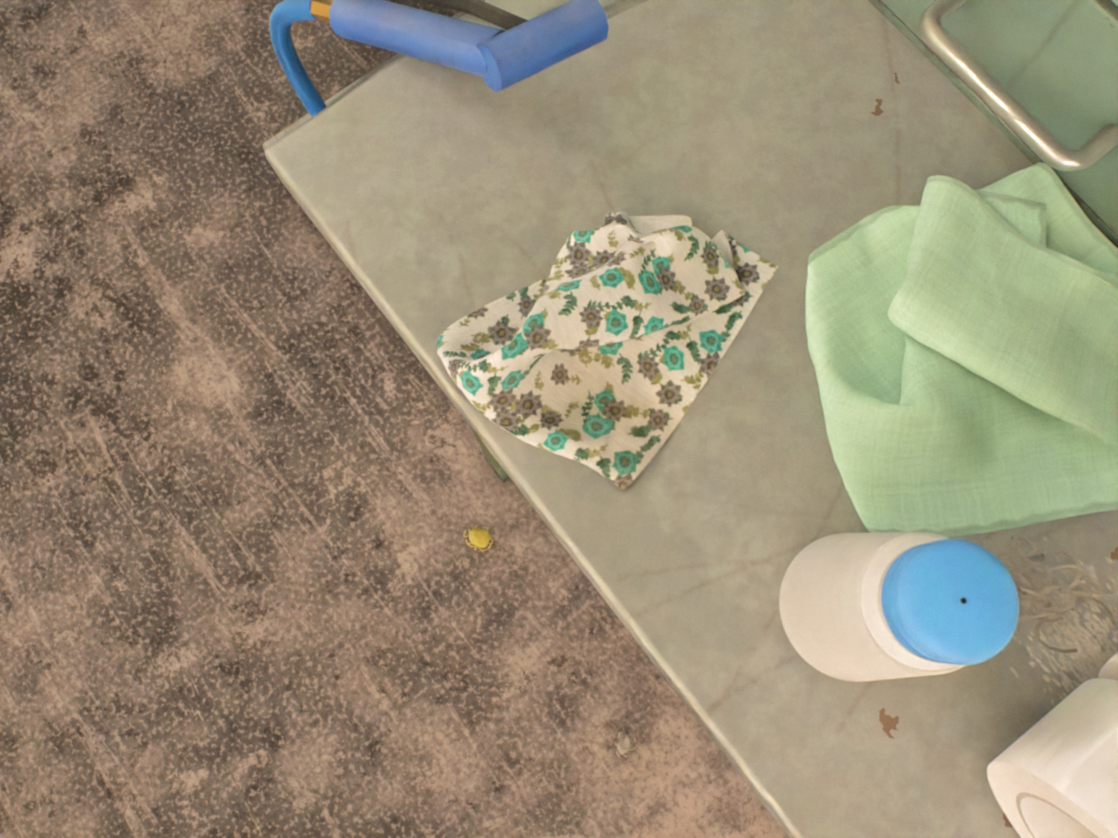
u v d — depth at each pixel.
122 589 1.185
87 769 1.132
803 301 0.398
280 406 1.241
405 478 1.214
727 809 1.108
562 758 1.125
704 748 1.125
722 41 0.431
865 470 0.370
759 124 0.420
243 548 1.195
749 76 0.426
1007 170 0.412
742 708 0.358
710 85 0.425
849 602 0.294
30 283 1.292
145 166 1.333
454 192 0.414
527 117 0.423
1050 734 0.299
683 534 0.375
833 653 0.324
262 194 1.318
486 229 0.409
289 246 1.298
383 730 1.137
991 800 0.348
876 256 0.401
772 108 0.422
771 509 0.377
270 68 1.369
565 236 0.408
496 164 0.417
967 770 0.351
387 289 0.403
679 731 1.130
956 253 0.376
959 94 0.422
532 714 1.139
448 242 0.408
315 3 0.442
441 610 1.171
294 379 1.250
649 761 1.123
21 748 1.139
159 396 1.248
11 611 1.181
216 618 1.174
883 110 0.420
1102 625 0.363
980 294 0.375
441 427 1.230
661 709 1.137
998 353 0.367
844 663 0.323
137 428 1.237
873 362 0.387
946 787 0.350
